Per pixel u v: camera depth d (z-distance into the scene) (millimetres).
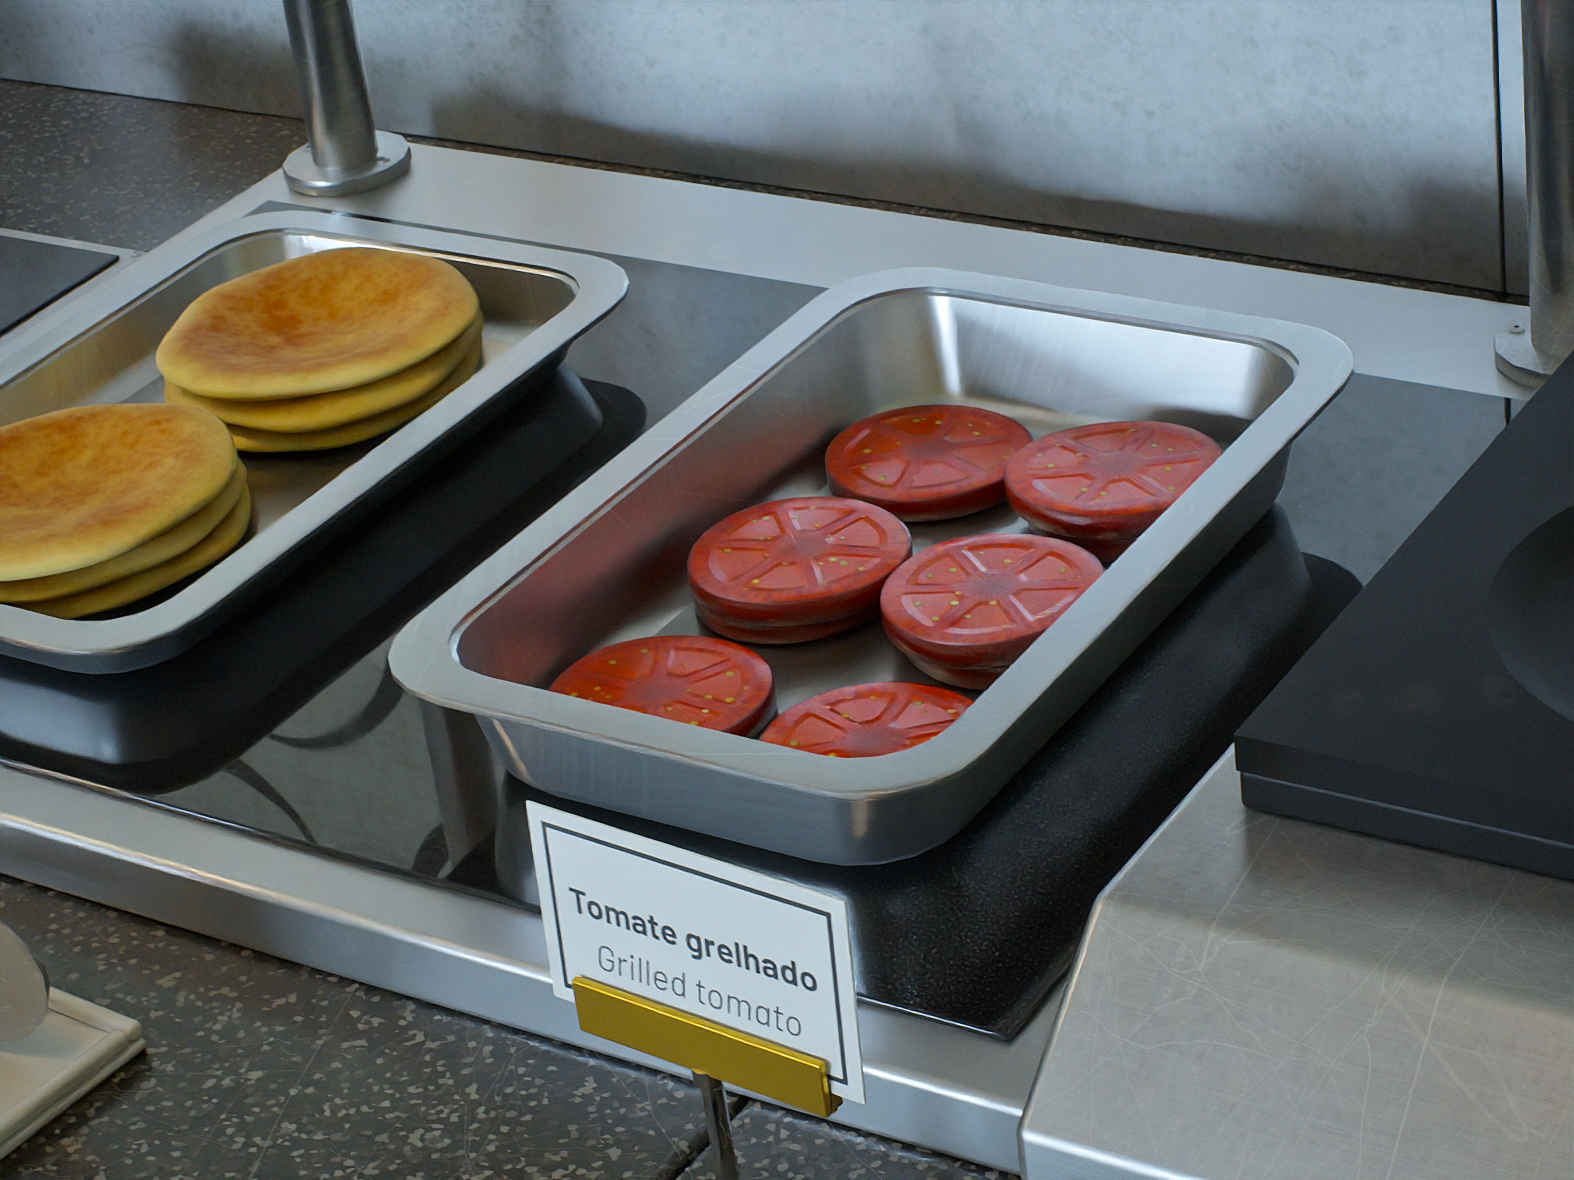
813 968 771
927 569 1024
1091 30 1266
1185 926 764
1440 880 765
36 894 1018
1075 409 1117
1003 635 988
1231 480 1004
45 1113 924
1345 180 1239
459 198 1346
